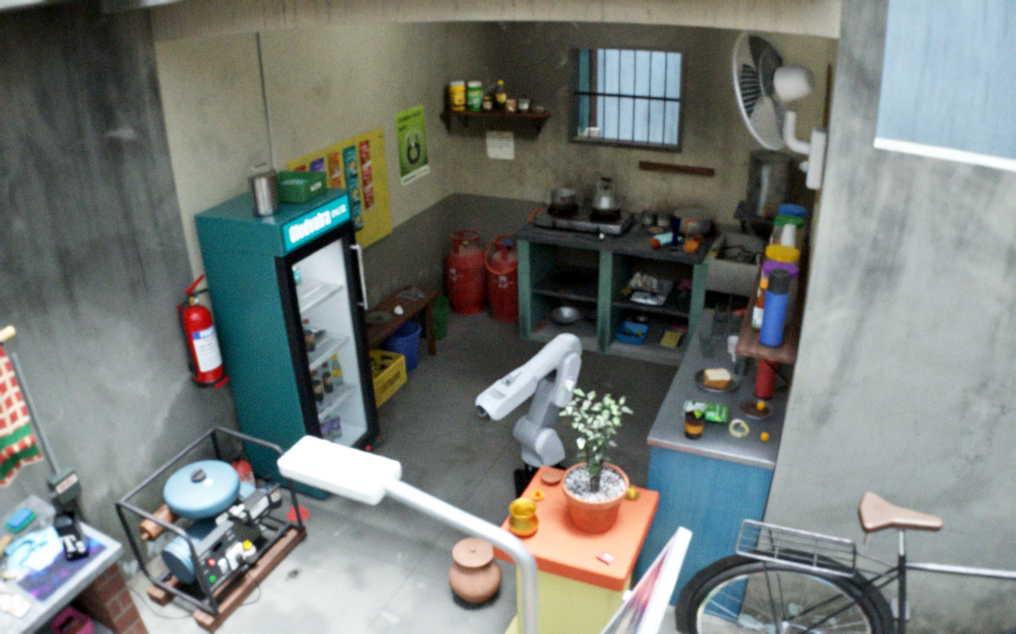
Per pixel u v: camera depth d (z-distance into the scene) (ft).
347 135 13.516
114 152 8.713
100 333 9.038
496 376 15.421
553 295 16.147
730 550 8.812
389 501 11.851
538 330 16.842
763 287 7.764
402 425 13.851
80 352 8.761
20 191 7.492
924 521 6.227
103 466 9.364
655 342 16.184
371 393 12.441
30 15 7.022
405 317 14.768
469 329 17.404
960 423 6.761
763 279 7.792
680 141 15.108
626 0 6.385
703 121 14.721
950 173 5.830
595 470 7.604
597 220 15.445
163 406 10.346
